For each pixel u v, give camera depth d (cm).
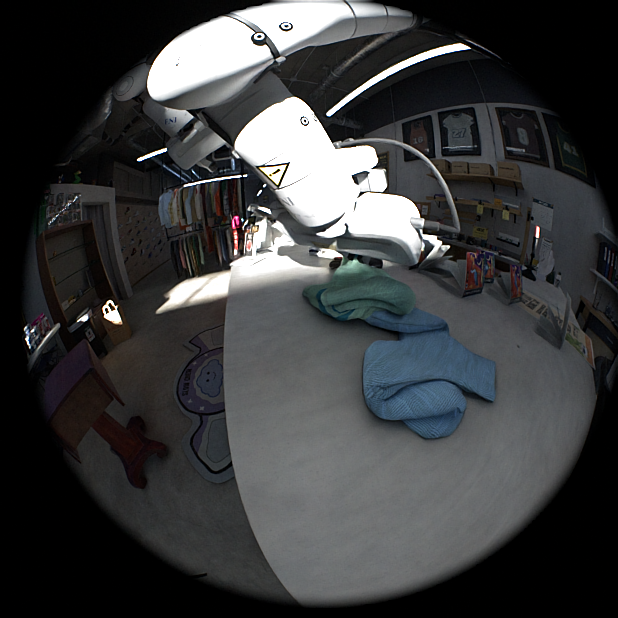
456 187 168.0
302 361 19.8
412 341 19.7
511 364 15.2
